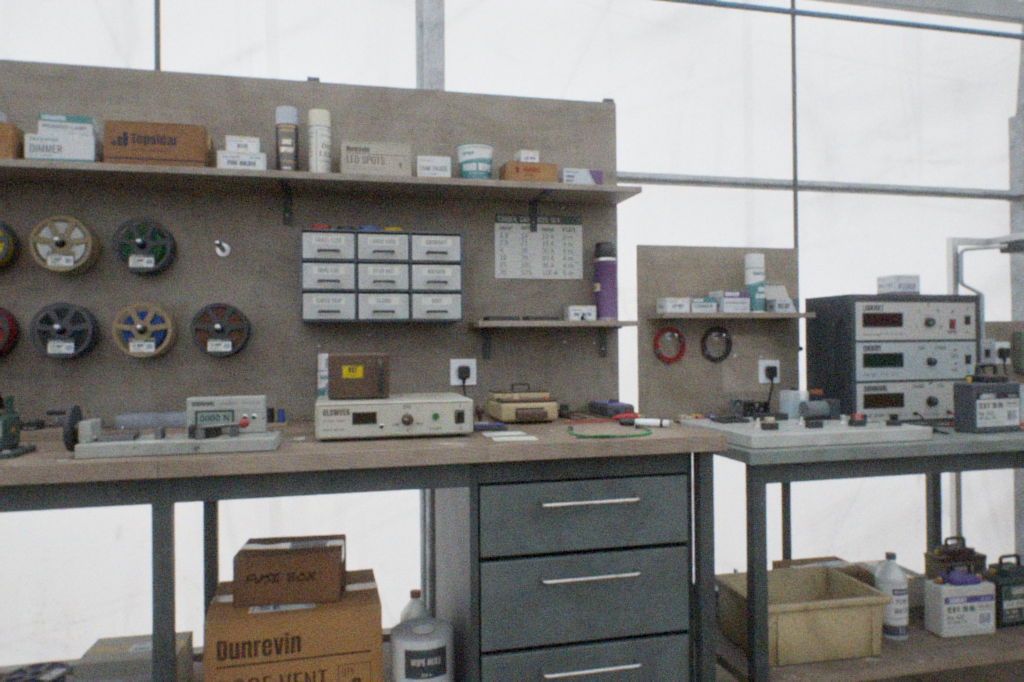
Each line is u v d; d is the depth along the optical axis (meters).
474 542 1.738
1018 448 2.088
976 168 3.361
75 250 2.064
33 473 1.478
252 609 1.753
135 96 2.181
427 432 1.814
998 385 2.222
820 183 3.021
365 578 1.978
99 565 2.492
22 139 2.014
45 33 2.469
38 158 1.975
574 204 2.499
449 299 2.245
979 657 2.075
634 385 2.953
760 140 3.103
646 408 2.574
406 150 2.183
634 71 2.971
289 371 2.276
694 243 3.022
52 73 2.130
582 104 2.509
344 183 2.158
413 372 2.366
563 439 1.782
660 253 2.592
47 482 1.484
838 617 2.040
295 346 2.281
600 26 2.934
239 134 2.249
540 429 1.991
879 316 2.491
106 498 1.541
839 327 2.518
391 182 2.150
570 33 2.906
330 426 1.760
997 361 2.871
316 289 2.157
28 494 1.507
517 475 1.765
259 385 2.255
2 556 2.424
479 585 1.784
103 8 2.511
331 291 2.173
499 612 1.749
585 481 1.803
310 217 2.295
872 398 2.481
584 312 2.406
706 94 3.041
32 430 1.859
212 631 1.682
